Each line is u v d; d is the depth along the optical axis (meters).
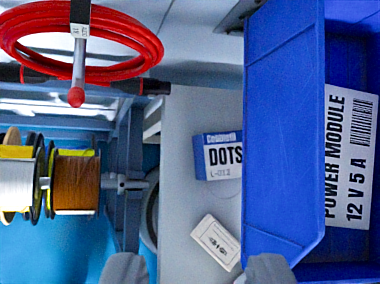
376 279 0.315
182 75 0.621
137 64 0.339
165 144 0.548
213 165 0.504
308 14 0.257
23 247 1.304
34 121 0.929
